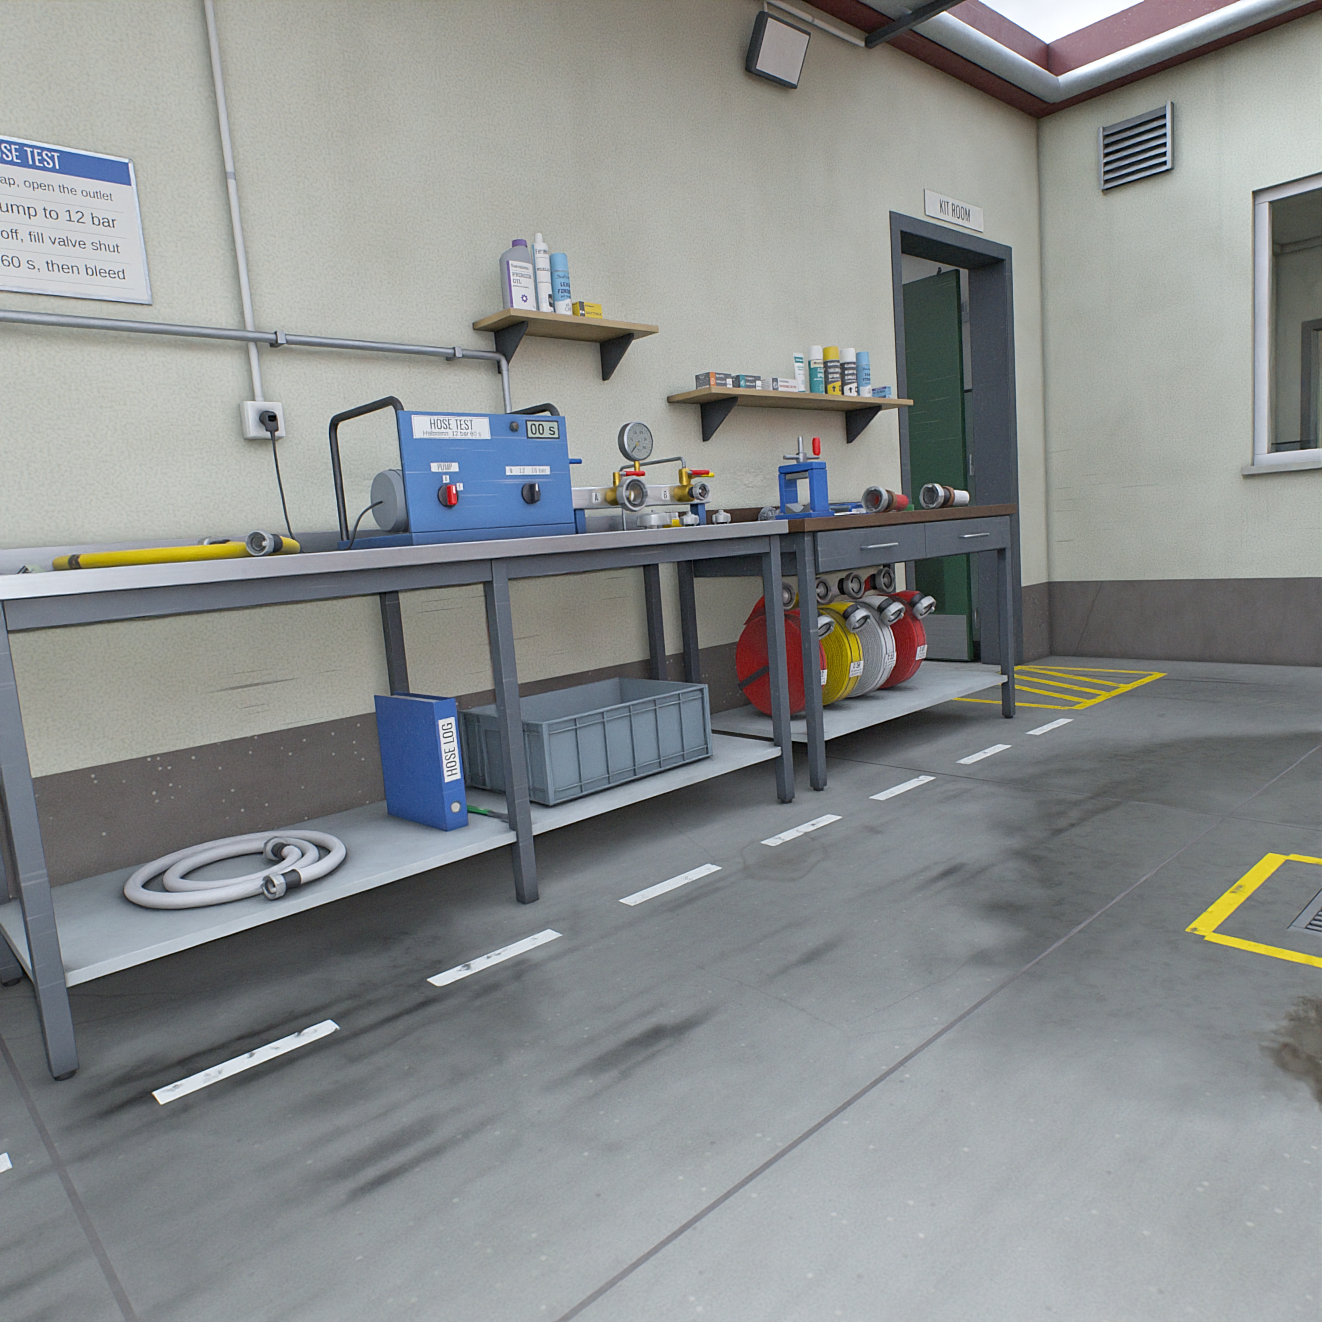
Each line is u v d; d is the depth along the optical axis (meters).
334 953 2.049
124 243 2.147
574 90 2.979
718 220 3.432
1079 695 4.183
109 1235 1.226
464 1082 1.514
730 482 3.532
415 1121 1.420
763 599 3.277
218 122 2.278
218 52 2.246
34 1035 1.783
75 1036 1.766
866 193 4.021
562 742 2.416
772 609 2.814
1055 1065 1.438
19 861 1.554
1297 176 4.214
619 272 3.132
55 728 2.102
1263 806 2.537
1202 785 2.760
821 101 3.796
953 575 5.293
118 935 1.767
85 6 2.084
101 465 2.142
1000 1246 1.094
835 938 1.933
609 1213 1.195
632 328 2.921
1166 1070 1.404
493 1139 1.363
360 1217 1.223
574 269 3.007
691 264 3.351
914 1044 1.524
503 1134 1.373
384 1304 1.078
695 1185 1.235
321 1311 1.075
